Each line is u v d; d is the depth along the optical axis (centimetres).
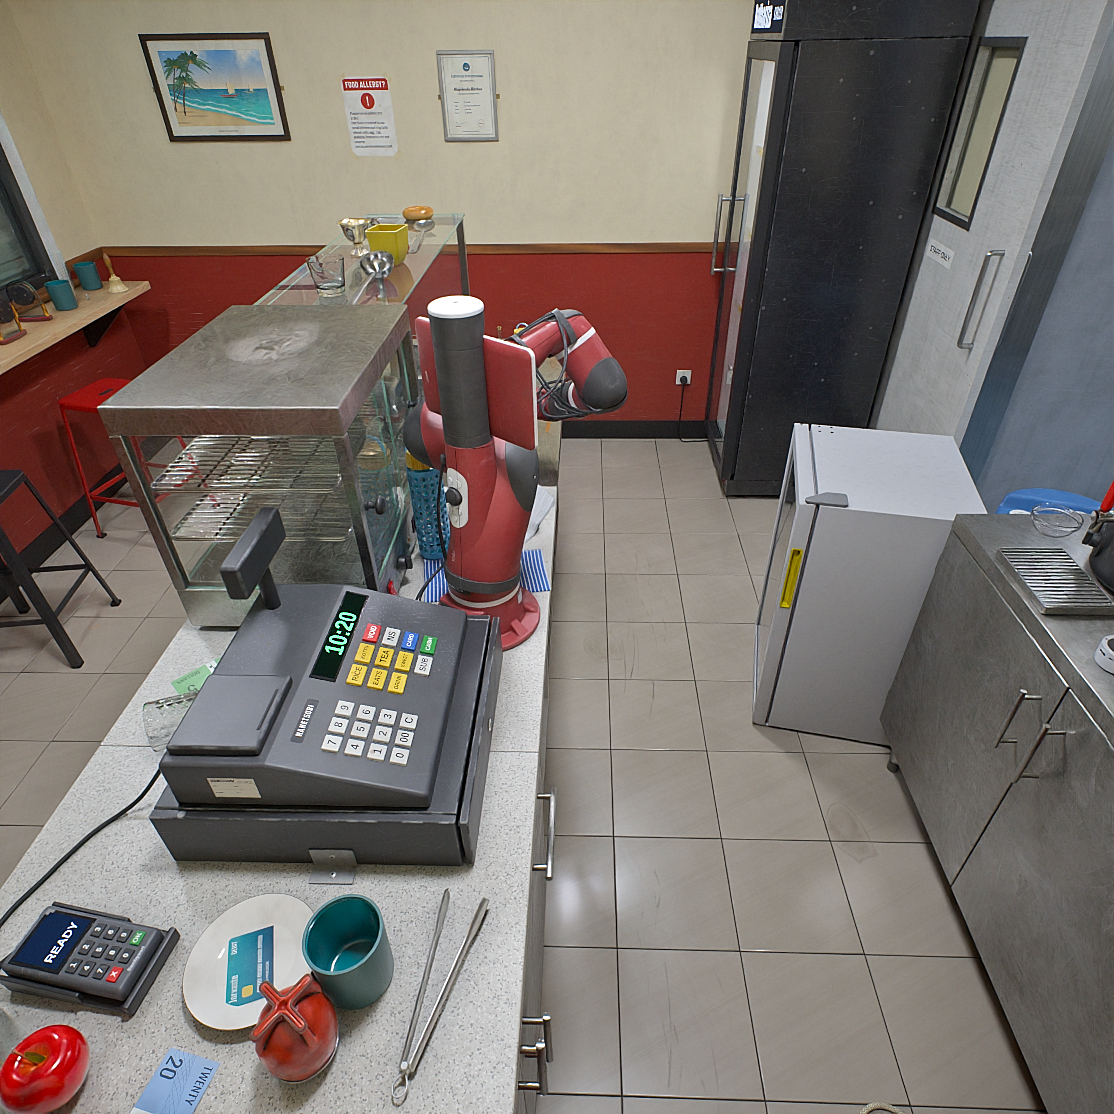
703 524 325.8
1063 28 196.7
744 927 178.7
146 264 348.8
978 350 237.6
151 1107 76.0
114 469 354.3
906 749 192.1
